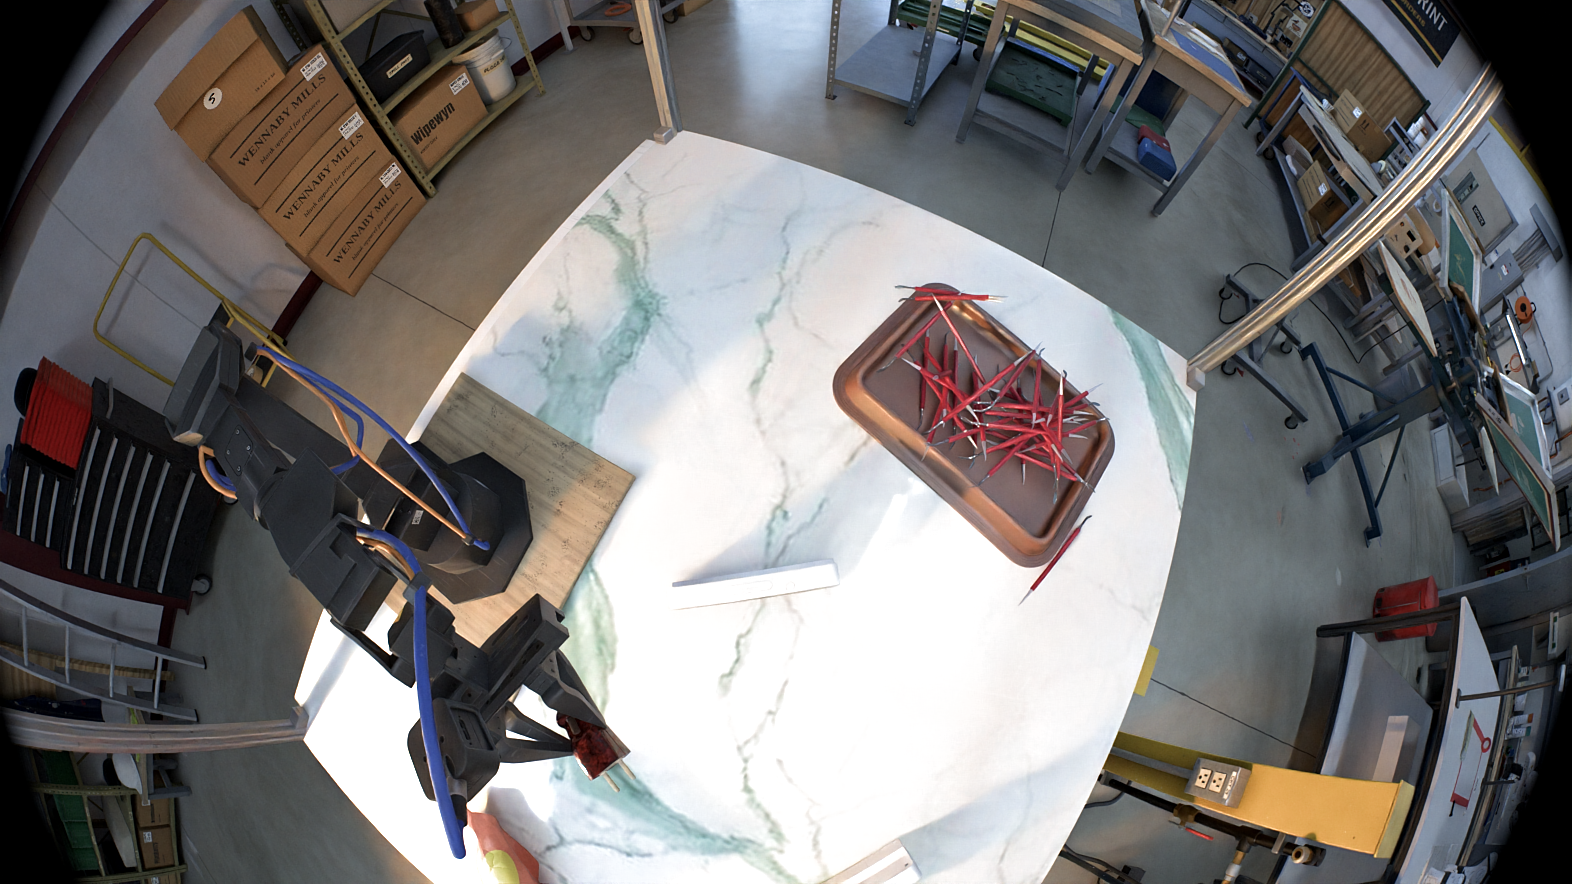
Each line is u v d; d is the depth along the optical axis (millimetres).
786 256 734
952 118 1923
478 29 1451
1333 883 586
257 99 691
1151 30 1077
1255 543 1317
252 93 653
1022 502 610
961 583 588
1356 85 1042
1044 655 558
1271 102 1924
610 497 612
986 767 518
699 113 1914
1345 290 1536
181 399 196
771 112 1908
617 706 545
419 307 1618
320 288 1703
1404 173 151
